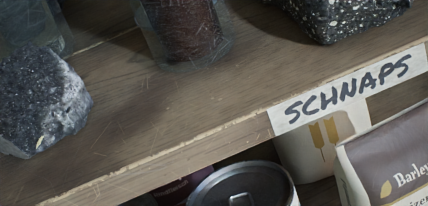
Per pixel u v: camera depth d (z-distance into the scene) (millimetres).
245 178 577
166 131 451
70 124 475
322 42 466
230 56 500
